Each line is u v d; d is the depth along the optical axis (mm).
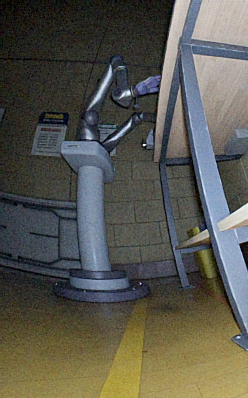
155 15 4107
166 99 881
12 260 530
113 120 2184
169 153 1253
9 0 2436
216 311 375
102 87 1021
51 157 1524
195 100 510
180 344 180
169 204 1086
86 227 711
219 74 869
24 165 1276
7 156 1183
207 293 601
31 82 1876
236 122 1201
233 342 187
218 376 87
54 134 1692
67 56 2441
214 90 935
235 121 1190
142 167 1977
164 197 1103
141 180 1879
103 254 679
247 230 340
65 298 327
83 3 3436
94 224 750
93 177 914
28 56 2060
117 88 899
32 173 1290
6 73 1684
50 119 1765
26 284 303
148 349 144
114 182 1729
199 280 951
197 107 497
